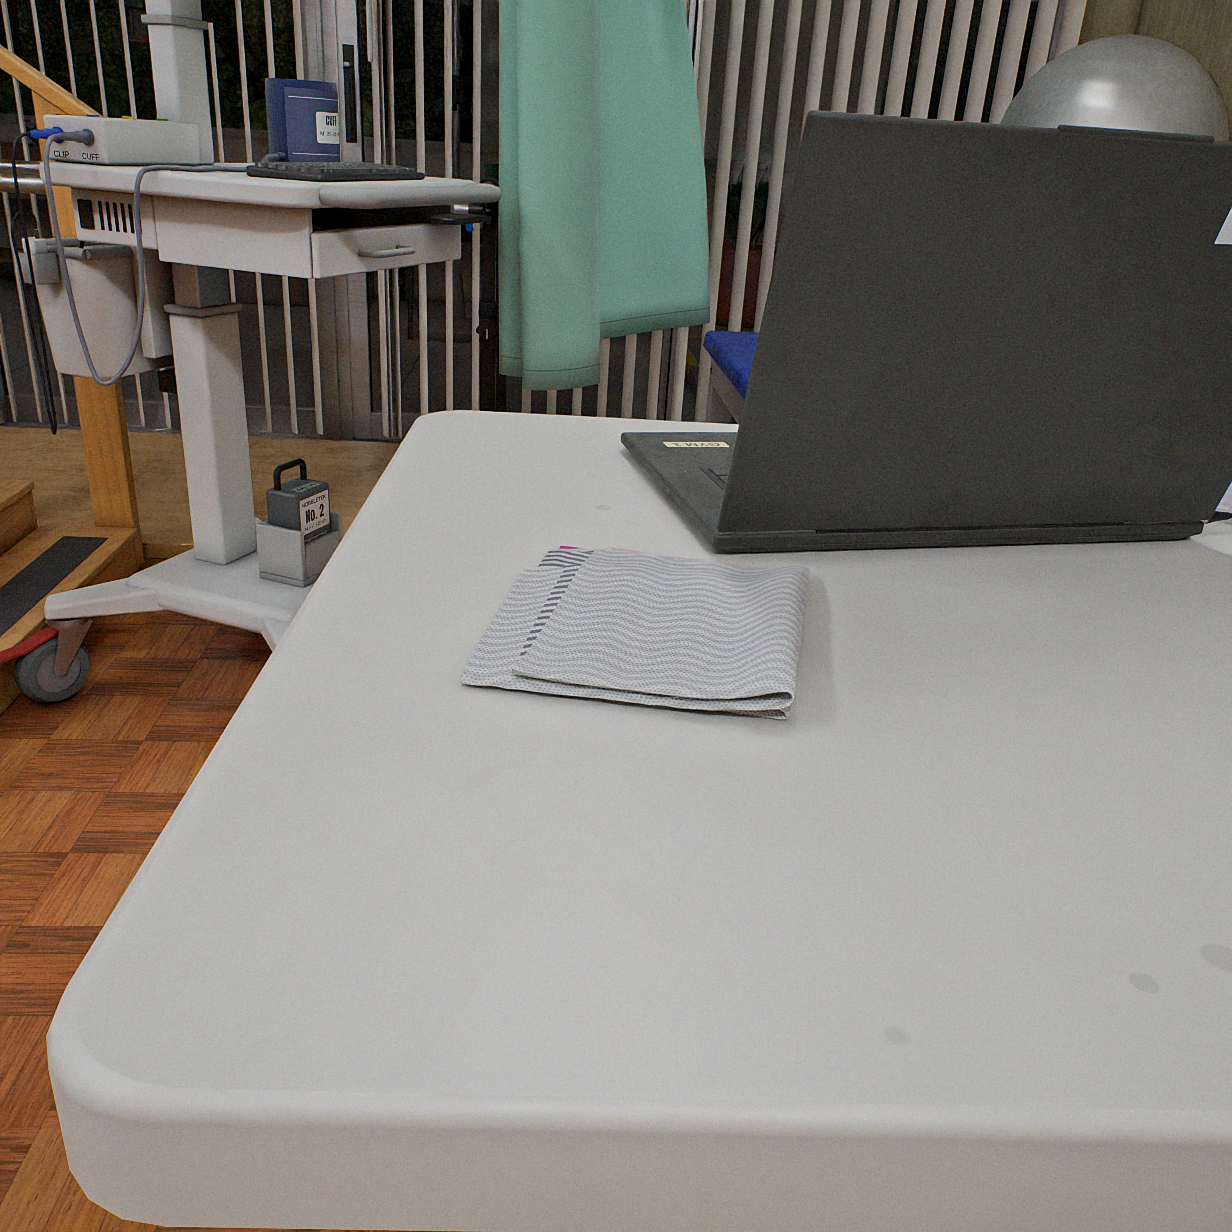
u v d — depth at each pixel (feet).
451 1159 0.909
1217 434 2.197
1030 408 2.051
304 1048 0.941
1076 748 1.511
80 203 5.139
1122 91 8.025
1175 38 9.649
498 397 10.734
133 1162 0.905
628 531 2.243
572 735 1.462
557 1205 0.935
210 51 9.757
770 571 2.014
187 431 6.060
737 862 1.223
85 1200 3.354
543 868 1.192
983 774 1.432
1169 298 1.953
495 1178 0.920
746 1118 0.907
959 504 2.174
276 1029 0.958
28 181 7.526
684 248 7.883
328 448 10.837
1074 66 8.283
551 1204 0.935
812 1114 0.913
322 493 6.162
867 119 1.624
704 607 1.824
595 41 5.613
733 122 10.158
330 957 1.045
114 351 5.746
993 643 1.827
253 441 10.910
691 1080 0.933
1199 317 1.995
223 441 6.104
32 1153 3.494
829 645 1.780
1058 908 1.181
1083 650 1.822
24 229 4.894
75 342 5.685
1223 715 1.631
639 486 2.543
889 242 1.763
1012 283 1.863
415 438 2.819
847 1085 0.939
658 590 1.881
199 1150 0.897
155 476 9.671
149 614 7.296
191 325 5.785
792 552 2.185
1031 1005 1.042
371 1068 0.925
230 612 5.891
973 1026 1.012
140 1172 0.909
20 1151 3.498
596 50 5.638
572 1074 0.932
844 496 2.097
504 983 1.027
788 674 1.523
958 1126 0.915
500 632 1.712
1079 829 1.325
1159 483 2.254
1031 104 8.465
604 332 7.779
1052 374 2.009
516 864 1.196
